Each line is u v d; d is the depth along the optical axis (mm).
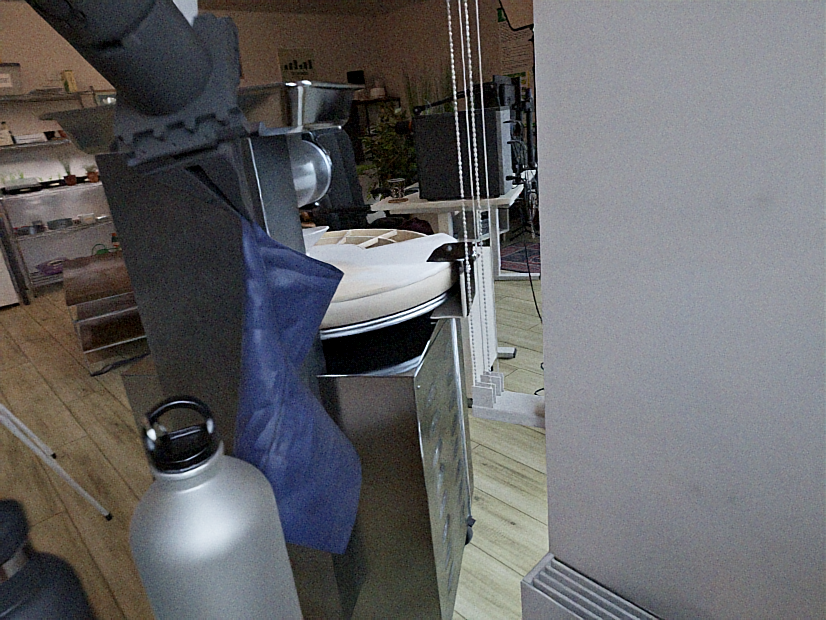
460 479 1350
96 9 255
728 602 611
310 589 1018
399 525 1016
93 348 2884
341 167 3252
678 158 507
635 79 513
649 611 659
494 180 2286
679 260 535
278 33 6250
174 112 322
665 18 479
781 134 444
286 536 411
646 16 490
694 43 469
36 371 3079
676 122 499
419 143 2337
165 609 293
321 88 789
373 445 965
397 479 980
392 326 1117
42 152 4912
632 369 609
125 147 328
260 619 309
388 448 960
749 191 473
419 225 3255
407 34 6838
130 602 1458
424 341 1028
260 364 418
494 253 3707
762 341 503
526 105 2832
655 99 506
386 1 6250
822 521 512
